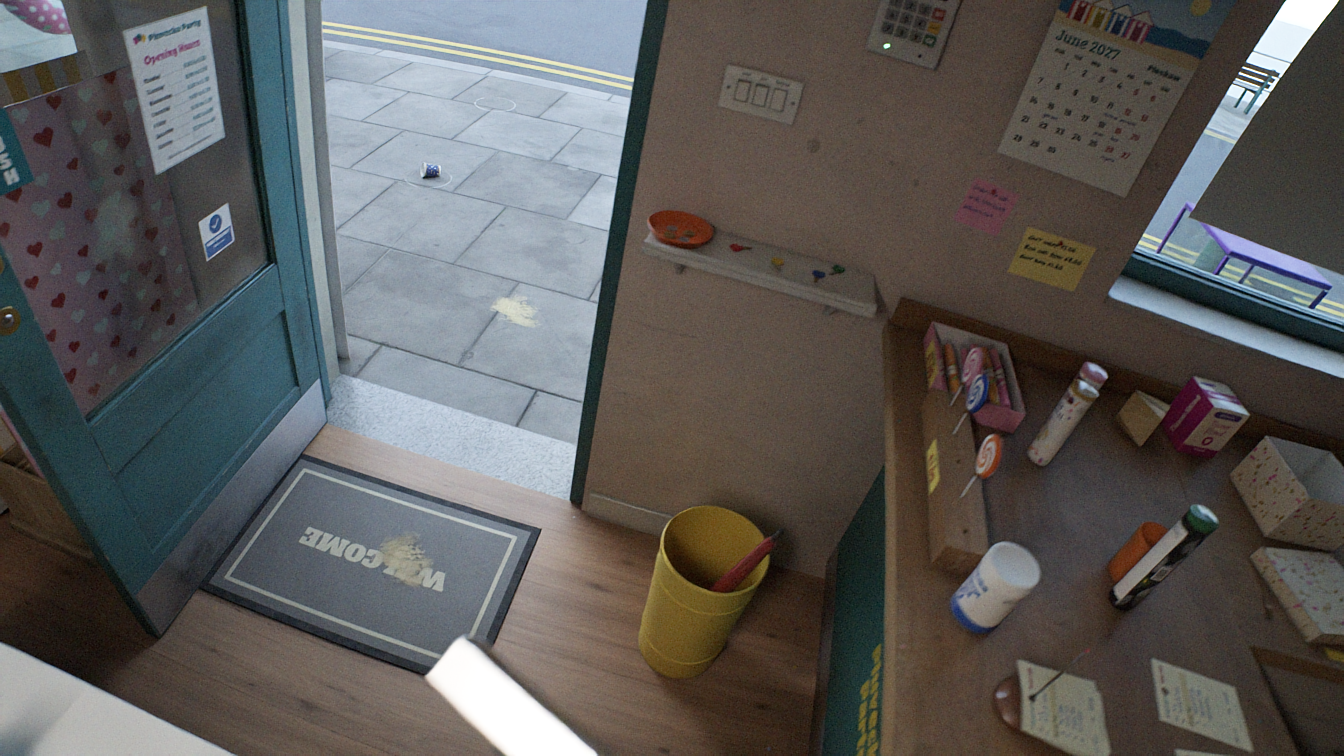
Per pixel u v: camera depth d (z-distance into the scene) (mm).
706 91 1304
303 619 1696
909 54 1151
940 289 1446
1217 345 1354
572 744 293
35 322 1031
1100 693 872
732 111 1318
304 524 1908
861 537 1748
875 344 1566
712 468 1915
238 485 1779
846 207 1386
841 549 1907
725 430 1821
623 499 2073
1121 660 919
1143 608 999
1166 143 1144
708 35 1237
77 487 1207
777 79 1252
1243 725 858
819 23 1179
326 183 2002
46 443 1111
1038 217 1298
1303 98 1163
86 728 701
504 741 298
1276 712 882
